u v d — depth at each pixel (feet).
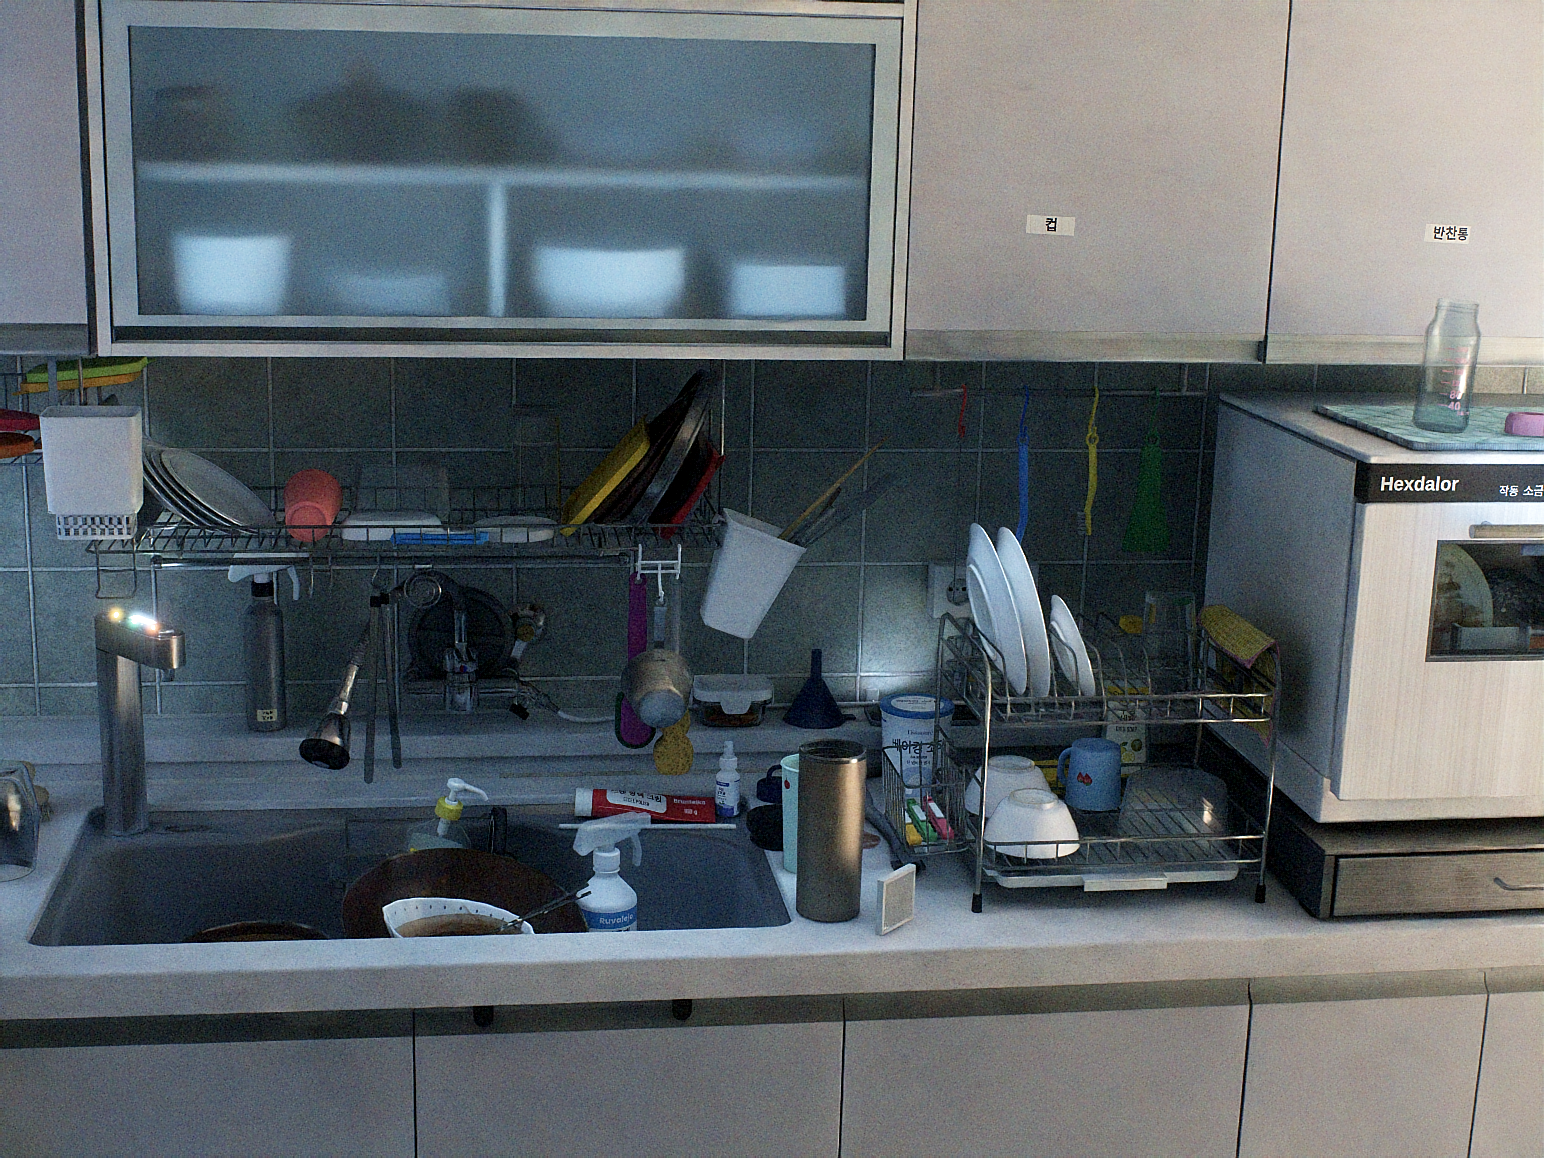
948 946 7.652
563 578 9.521
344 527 8.400
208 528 8.326
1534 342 8.715
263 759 9.164
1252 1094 8.033
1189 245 8.413
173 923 8.751
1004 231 8.296
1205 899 8.155
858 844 7.822
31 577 9.185
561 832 8.954
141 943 8.734
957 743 9.595
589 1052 7.609
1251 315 8.517
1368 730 7.787
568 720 9.526
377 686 9.519
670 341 8.268
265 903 8.837
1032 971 7.706
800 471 9.557
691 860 8.962
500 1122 7.625
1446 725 7.827
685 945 7.601
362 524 8.551
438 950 7.497
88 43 7.658
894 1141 7.866
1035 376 9.606
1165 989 7.926
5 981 7.176
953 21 8.076
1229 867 8.207
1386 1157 8.186
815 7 7.992
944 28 8.077
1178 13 8.188
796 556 8.666
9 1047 7.306
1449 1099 8.164
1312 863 7.986
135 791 8.705
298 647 9.426
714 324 8.221
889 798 9.223
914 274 8.286
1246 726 8.363
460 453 9.325
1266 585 8.524
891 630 9.795
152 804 8.915
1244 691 8.405
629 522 8.834
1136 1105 7.973
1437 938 7.912
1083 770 8.516
